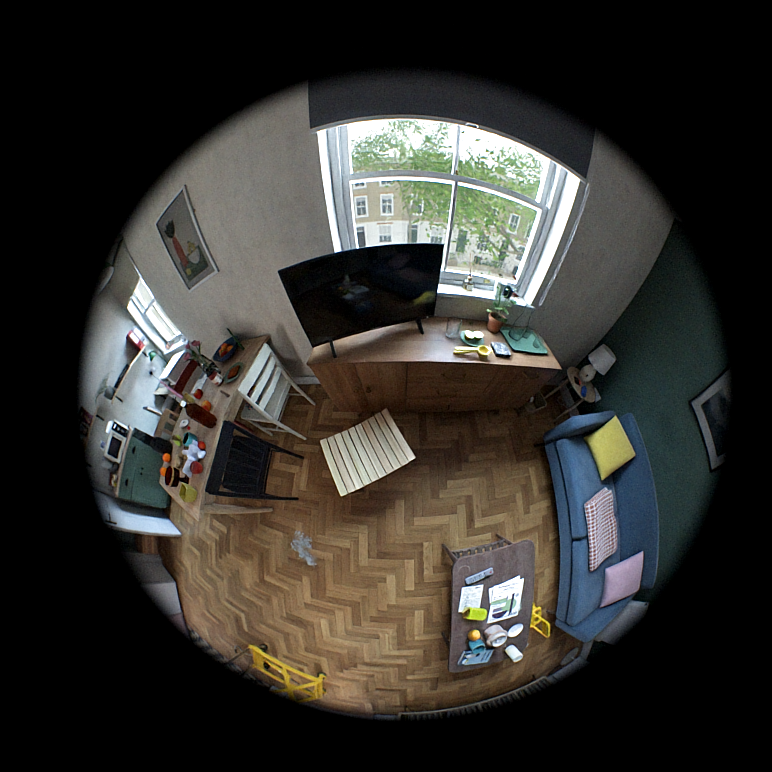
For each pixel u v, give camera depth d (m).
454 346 0.868
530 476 1.171
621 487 0.563
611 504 0.515
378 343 0.870
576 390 1.070
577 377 1.158
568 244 0.470
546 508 0.988
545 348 0.891
